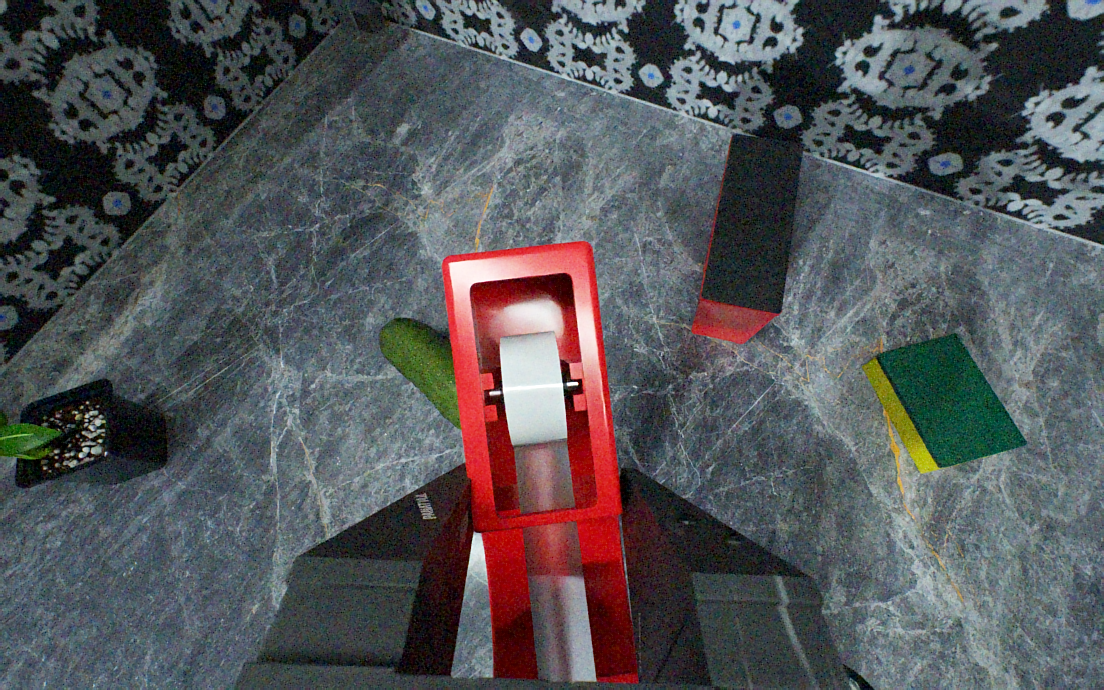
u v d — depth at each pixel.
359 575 0.095
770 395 0.443
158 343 0.508
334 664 0.085
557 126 0.586
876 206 0.513
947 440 0.387
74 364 0.505
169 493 0.446
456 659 0.380
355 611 0.092
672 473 0.423
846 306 0.472
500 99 0.610
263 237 0.552
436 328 0.492
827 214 0.513
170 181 0.573
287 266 0.534
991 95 0.415
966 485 0.403
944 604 0.372
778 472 0.417
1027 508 0.394
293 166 0.590
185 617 0.405
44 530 0.441
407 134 0.597
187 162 0.581
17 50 0.422
